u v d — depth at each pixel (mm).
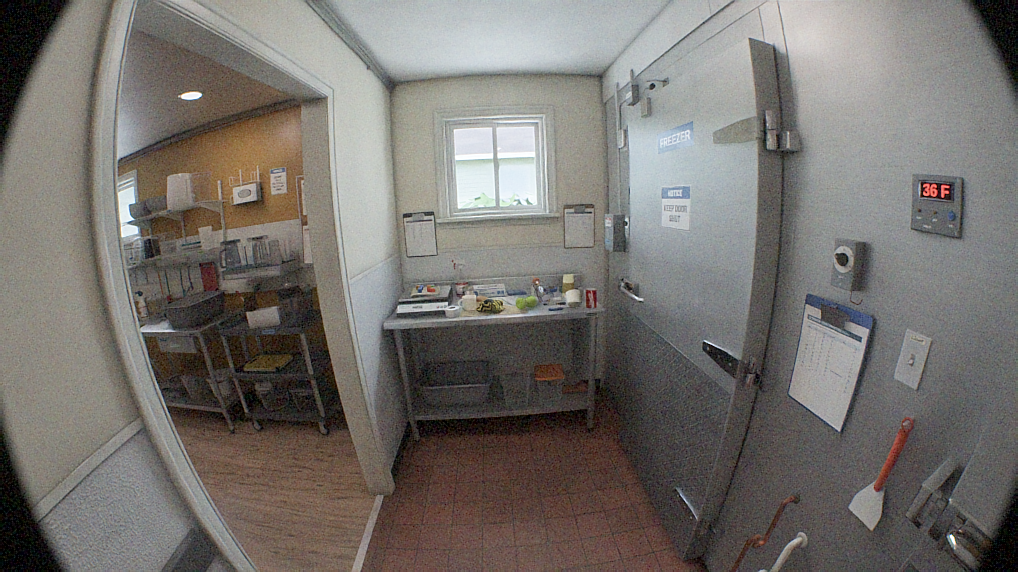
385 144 2114
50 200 214
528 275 2565
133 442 364
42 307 207
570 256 2555
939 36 240
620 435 2118
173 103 1437
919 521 274
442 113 2229
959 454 286
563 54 1873
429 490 1787
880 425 515
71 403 244
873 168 522
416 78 2127
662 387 1522
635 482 1775
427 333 2612
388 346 2055
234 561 514
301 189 2257
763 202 844
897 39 346
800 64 659
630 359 1931
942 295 376
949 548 180
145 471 373
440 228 2422
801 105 701
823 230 708
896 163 455
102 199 324
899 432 437
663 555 1277
